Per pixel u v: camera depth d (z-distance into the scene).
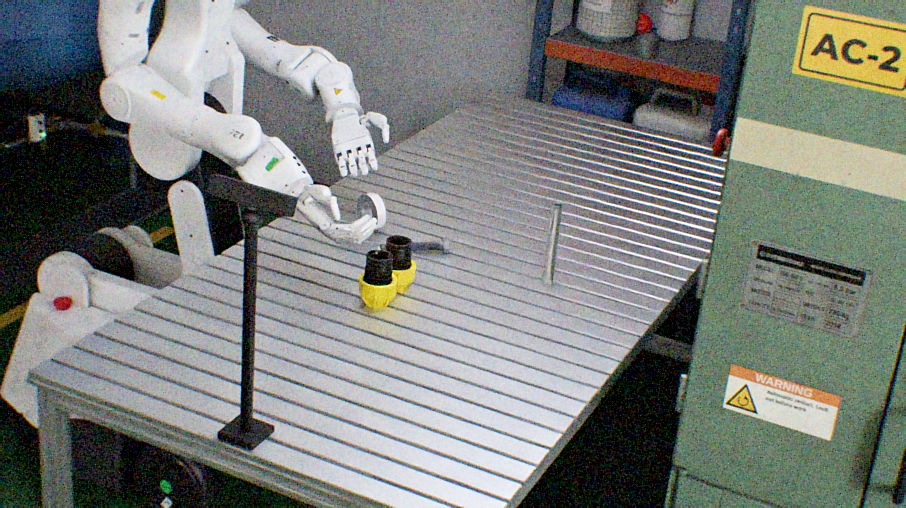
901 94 1.743
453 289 2.456
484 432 2.041
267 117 4.778
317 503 1.926
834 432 1.949
